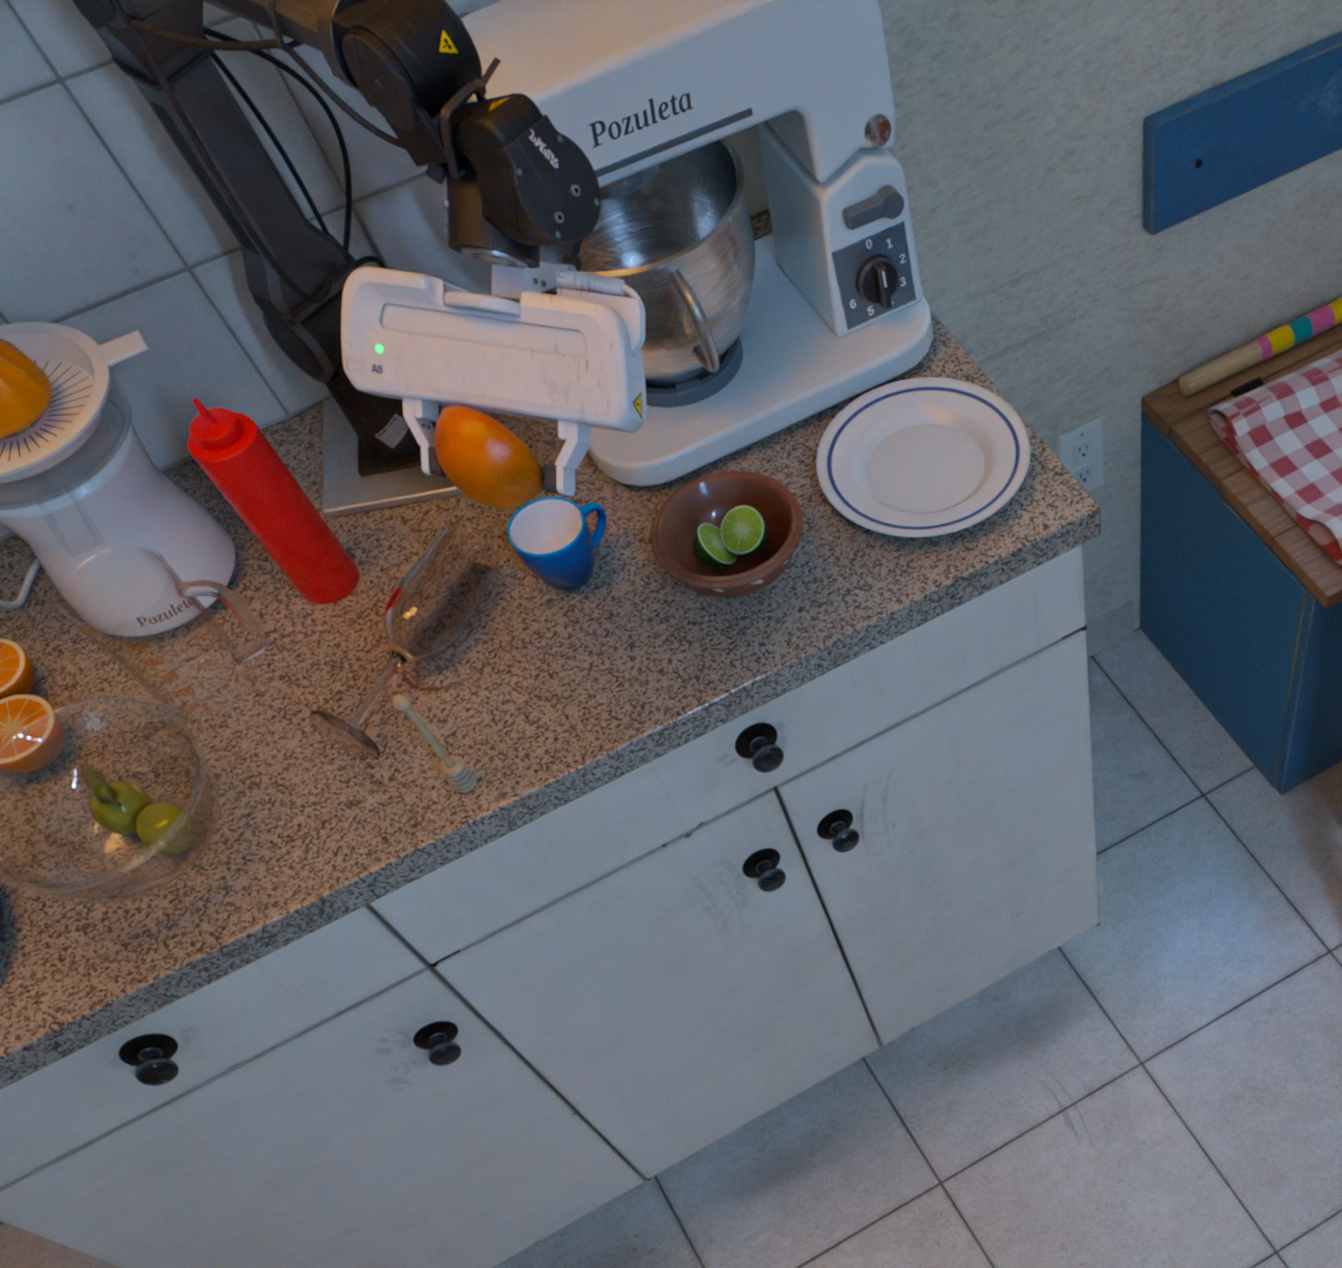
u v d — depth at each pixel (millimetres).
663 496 1248
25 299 1119
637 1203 1938
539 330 890
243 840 1113
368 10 801
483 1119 1519
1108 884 2121
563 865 1265
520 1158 1624
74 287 1131
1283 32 1565
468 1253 1735
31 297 1120
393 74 794
